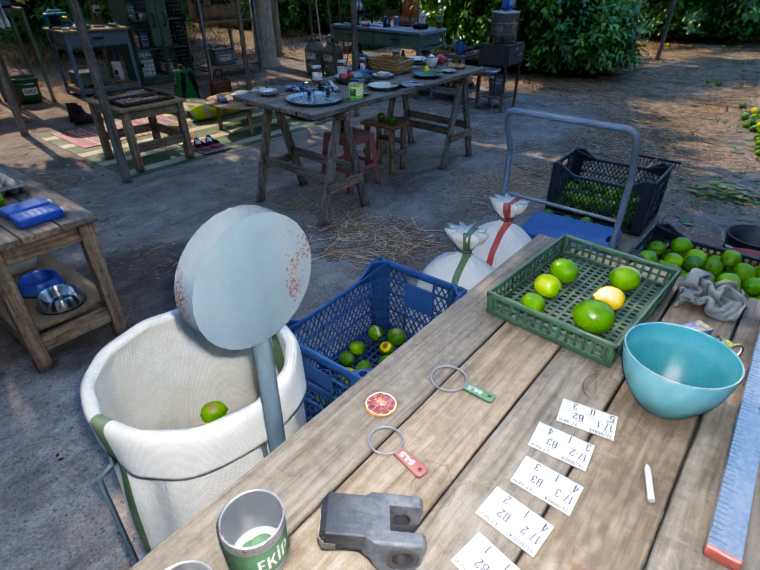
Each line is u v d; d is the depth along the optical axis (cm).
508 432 89.3
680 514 76.6
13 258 193.4
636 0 681.0
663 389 84.6
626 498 78.7
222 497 78.5
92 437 187.0
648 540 73.1
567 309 120.1
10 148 468.0
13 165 431.0
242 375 134.5
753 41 1036.7
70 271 251.7
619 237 252.9
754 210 355.8
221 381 135.0
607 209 275.6
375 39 652.2
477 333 113.0
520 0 712.3
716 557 70.4
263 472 82.3
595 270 135.3
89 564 148.4
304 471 82.4
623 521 75.5
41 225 199.6
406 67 396.1
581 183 277.7
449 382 99.8
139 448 87.7
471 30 778.8
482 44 571.1
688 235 324.0
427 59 417.9
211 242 66.3
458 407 94.2
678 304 121.9
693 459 84.9
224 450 92.1
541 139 500.7
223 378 134.6
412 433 89.0
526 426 90.4
